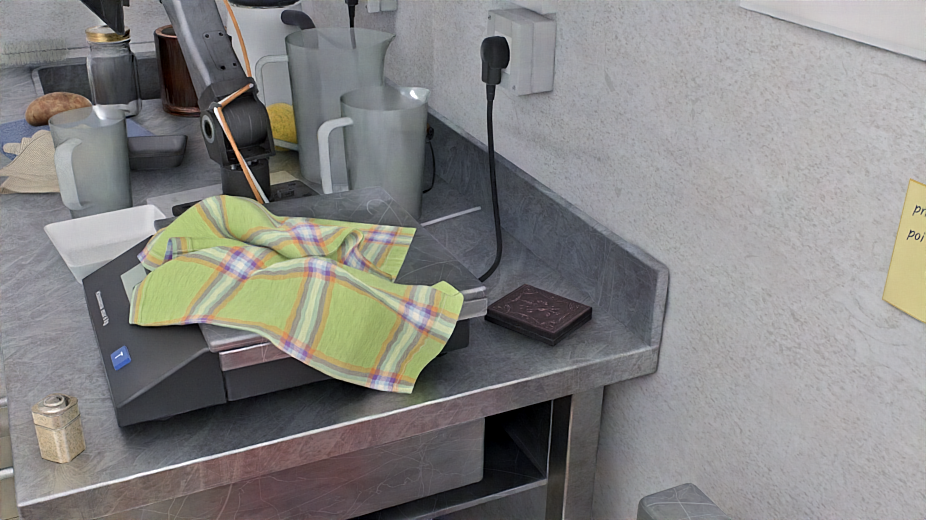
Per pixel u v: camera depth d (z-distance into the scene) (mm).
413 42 1532
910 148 712
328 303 907
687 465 1044
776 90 826
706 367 983
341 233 989
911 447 760
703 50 902
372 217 1120
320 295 911
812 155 801
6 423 2391
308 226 998
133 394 867
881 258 754
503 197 1296
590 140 1108
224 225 1029
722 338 951
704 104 915
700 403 1003
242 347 880
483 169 1337
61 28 2098
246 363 886
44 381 961
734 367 942
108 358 930
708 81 904
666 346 1041
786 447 893
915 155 709
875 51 725
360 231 983
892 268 744
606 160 1085
